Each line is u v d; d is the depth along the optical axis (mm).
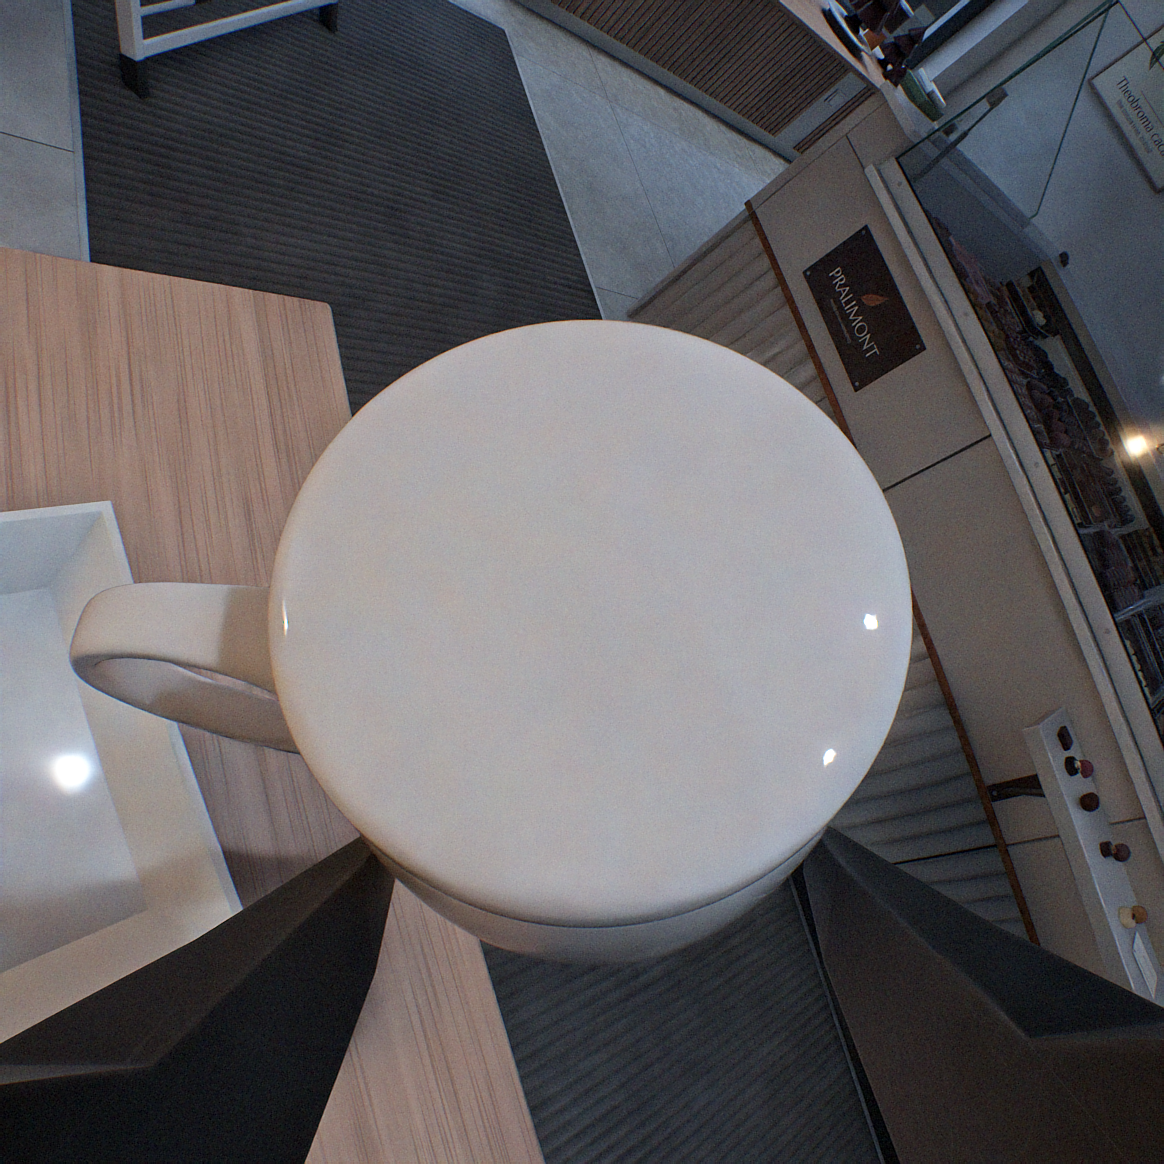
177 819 245
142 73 1237
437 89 1871
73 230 1092
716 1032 1341
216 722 135
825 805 66
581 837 63
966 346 1310
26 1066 57
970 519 1310
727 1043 1347
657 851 63
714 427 80
